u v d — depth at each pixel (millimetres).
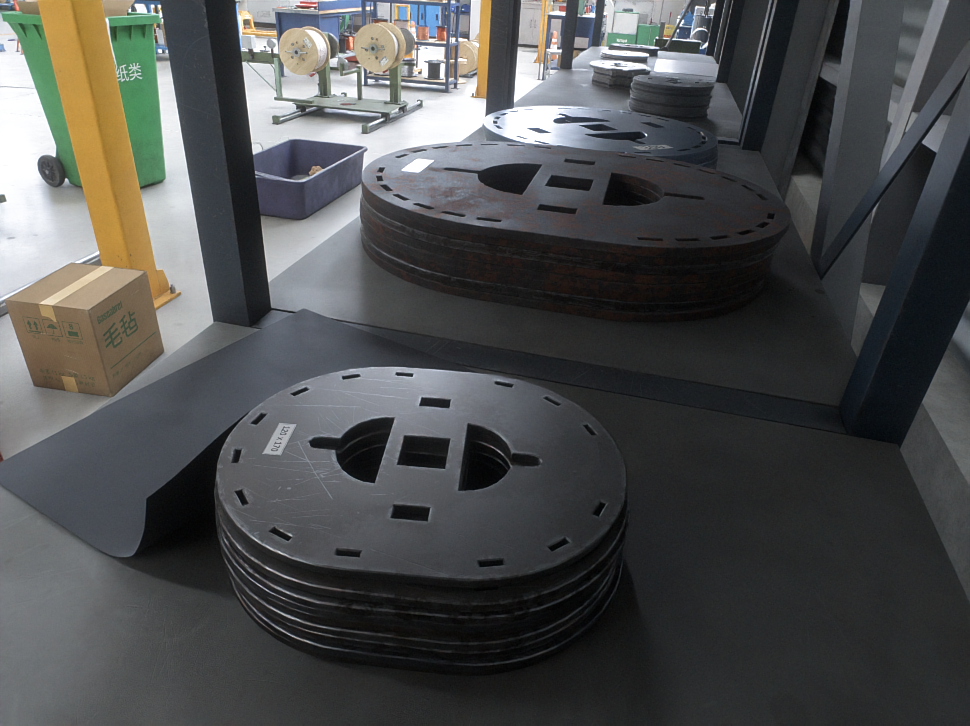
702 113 1640
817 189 3816
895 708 314
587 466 373
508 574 304
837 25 4246
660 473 459
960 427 1766
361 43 5862
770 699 316
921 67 2258
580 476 365
